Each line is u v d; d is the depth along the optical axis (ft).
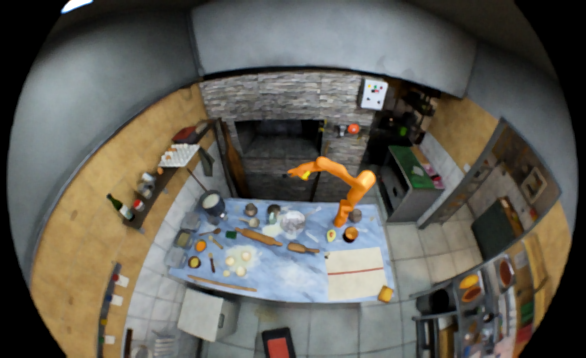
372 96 4.192
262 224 4.732
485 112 3.039
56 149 0.811
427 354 2.702
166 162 3.539
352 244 4.174
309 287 3.465
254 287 3.481
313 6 3.060
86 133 1.424
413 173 6.004
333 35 3.661
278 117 5.537
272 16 3.349
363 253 3.961
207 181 5.944
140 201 2.523
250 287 3.478
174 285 3.701
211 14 3.158
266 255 4.070
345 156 6.549
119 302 1.735
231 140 6.392
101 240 1.753
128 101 2.267
